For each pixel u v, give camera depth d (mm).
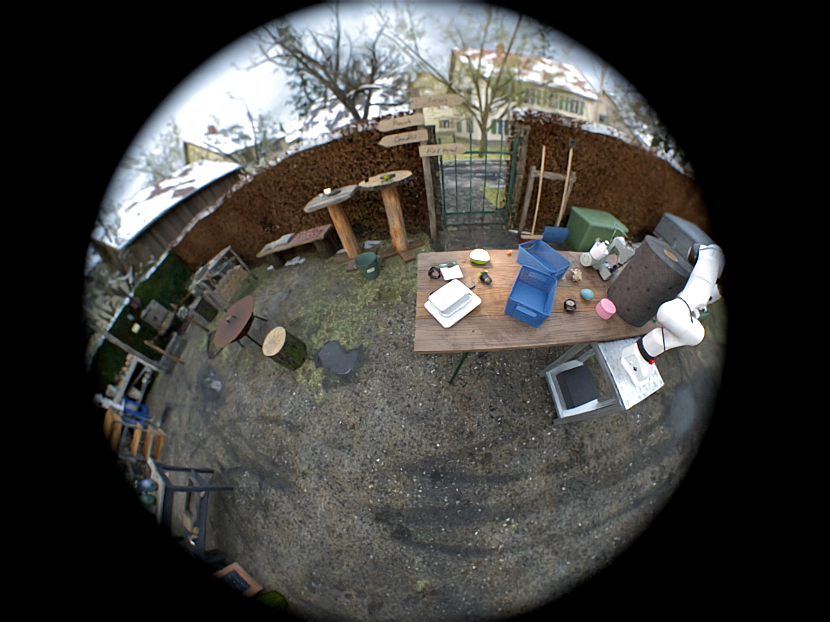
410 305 1911
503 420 1125
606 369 575
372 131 1585
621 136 848
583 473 714
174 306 1789
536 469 856
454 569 540
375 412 1338
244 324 1596
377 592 456
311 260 2903
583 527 467
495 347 716
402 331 1742
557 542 475
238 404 1517
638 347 464
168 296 2810
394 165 1966
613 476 595
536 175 1570
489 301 857
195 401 1597
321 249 2661
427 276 1032
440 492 916
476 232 2532
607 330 617
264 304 2473
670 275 317
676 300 274
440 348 763
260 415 1422
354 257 2521
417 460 1078
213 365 1936
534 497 741
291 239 2611
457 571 526
